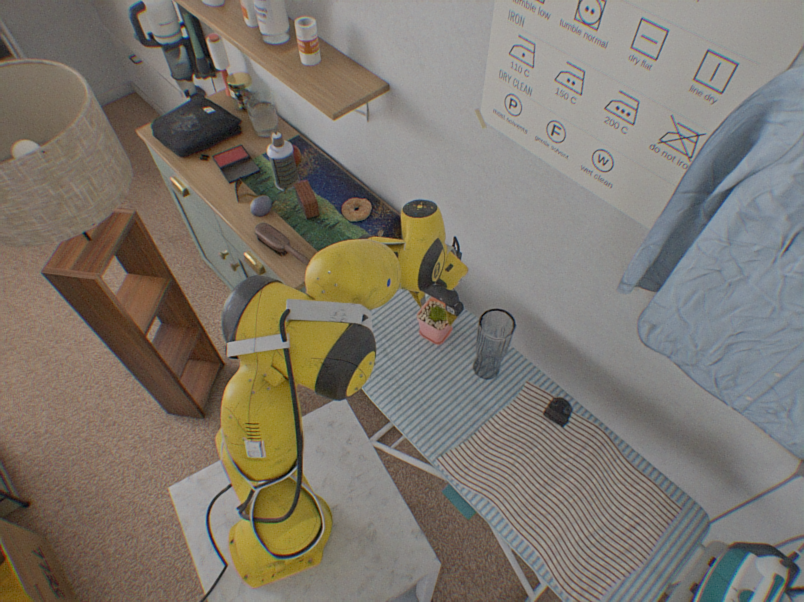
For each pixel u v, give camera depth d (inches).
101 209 50.49
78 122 45.41
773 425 37.79
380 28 51.33
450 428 50.14
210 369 90.09
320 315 27.77
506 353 54.53
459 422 50.47
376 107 59.49
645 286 42.44
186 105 76.75
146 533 77.61
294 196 69.77
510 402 51.60
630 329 49.26
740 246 31.45
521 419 50.61
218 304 99.55
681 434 52.37
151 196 114.76
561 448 49.09
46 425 86.54
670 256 39.39
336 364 26.85
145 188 116.08
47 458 83.58
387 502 48.72
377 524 47.68
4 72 50.78
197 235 92.04
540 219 49.87
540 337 61.29
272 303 27.96
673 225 36.50
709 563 44.55
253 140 75.83
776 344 33.45
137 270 71.29
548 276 53.83
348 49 57.18
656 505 46.32
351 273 29.04
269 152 66.03
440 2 43.86
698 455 52.26
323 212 68.24
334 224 67.12
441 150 55.14
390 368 53.56
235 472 31.98
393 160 63.16
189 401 81.70
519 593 73.52
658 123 35.62
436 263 41.72
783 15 27.19
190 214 86.01
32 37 113.81
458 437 49.67
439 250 42.09
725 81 31.04
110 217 61.58
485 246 59.11
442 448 49.09
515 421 50.49
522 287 58.30
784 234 29.26
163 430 86.15
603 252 46.25
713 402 46.64
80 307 62.34
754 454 46.51
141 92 130.68
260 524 33.75
